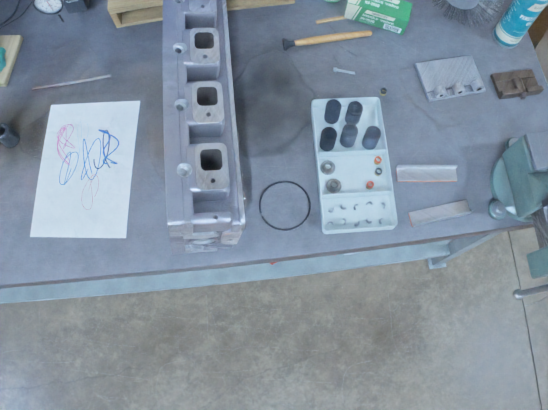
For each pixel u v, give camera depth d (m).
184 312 1.736
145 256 0.890
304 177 0.936
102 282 1.547
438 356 1.691
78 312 1.730
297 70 1.005
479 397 1.645
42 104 0.984
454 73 0.995
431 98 0.978
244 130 0.964
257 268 1.566
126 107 0.979
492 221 0.912
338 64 1.011
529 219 0.896
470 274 1.780
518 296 0.987
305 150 0.952
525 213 0.858
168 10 0.801
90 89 0.994
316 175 0.937
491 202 0.916
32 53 1.024
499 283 1.769
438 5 1.064
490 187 0.933
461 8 0.993
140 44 1.026
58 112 0.977
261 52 1.018
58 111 0.978
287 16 1.047
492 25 1.050
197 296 1.754
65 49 1.025
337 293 1.760
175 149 0.725
